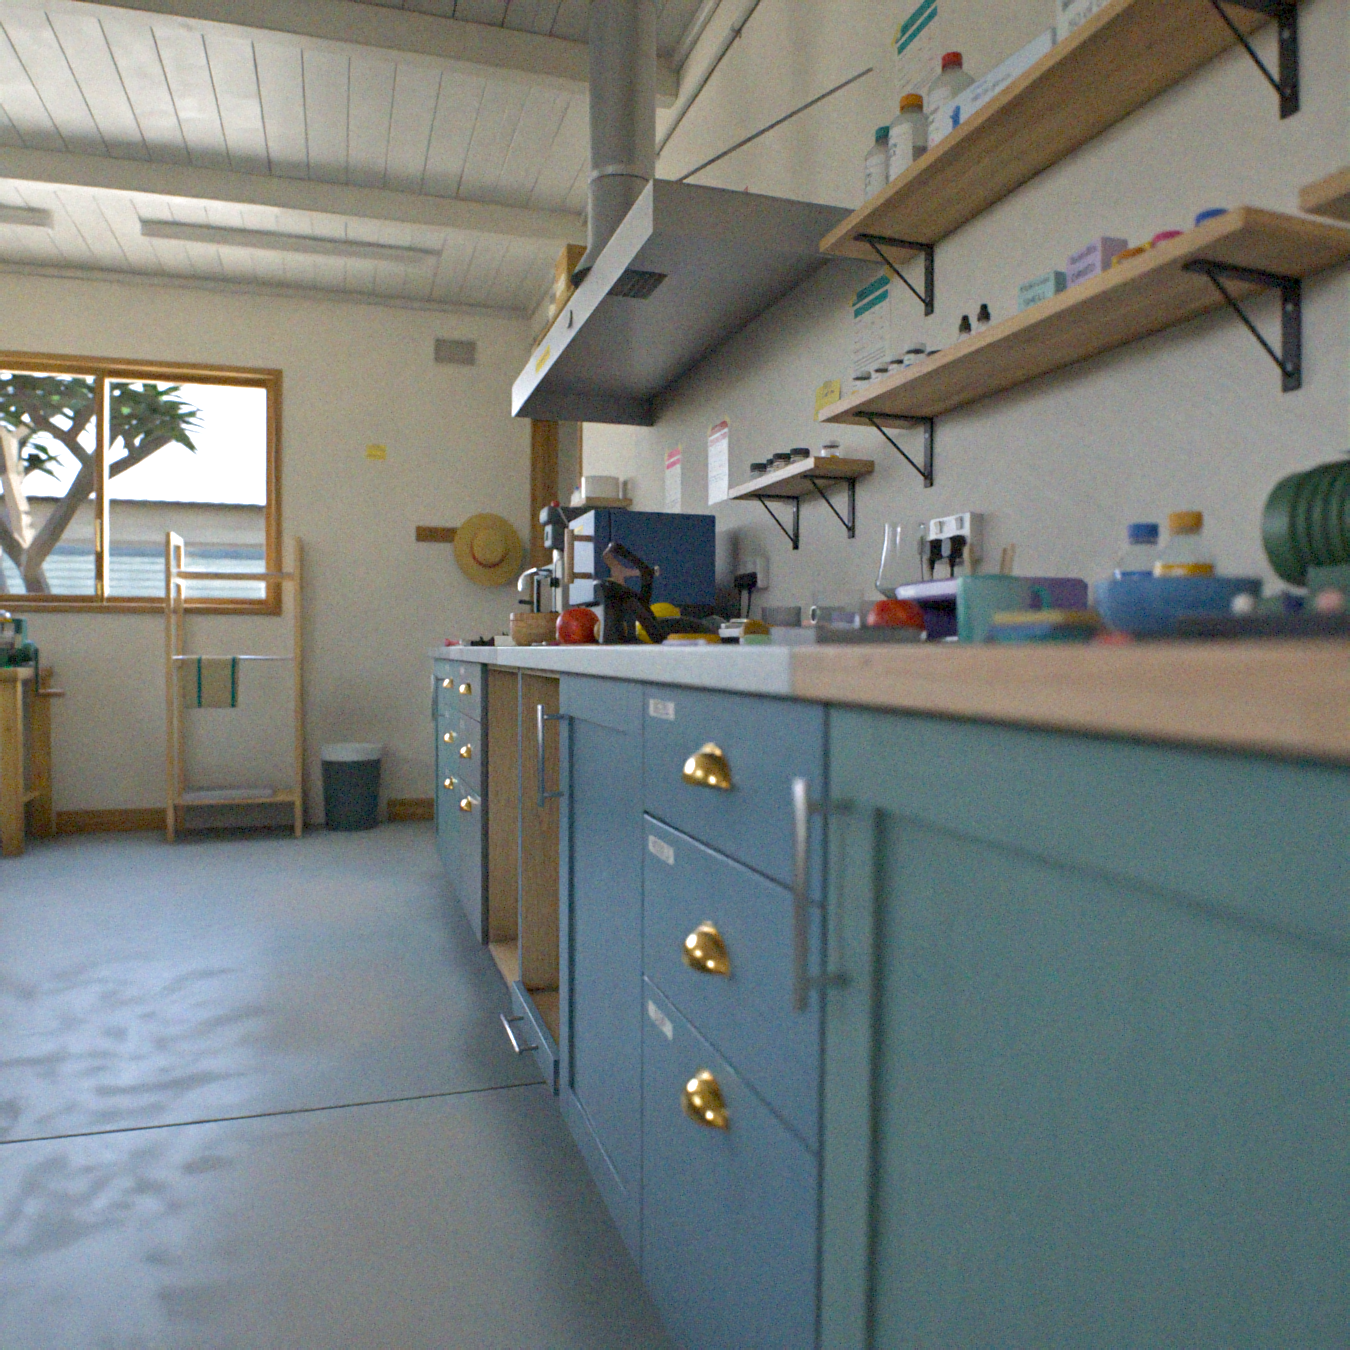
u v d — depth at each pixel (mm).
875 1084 712
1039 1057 548
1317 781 380
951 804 615
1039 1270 545
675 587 2485
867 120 1950
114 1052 2197
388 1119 1908
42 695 4473
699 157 2872
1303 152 1053
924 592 1335
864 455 1975
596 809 1502
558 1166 1740
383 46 2782
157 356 4862
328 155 3654
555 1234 1533
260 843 4601
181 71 3087
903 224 1652
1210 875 429
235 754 5023
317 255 4453
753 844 911
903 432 1837
